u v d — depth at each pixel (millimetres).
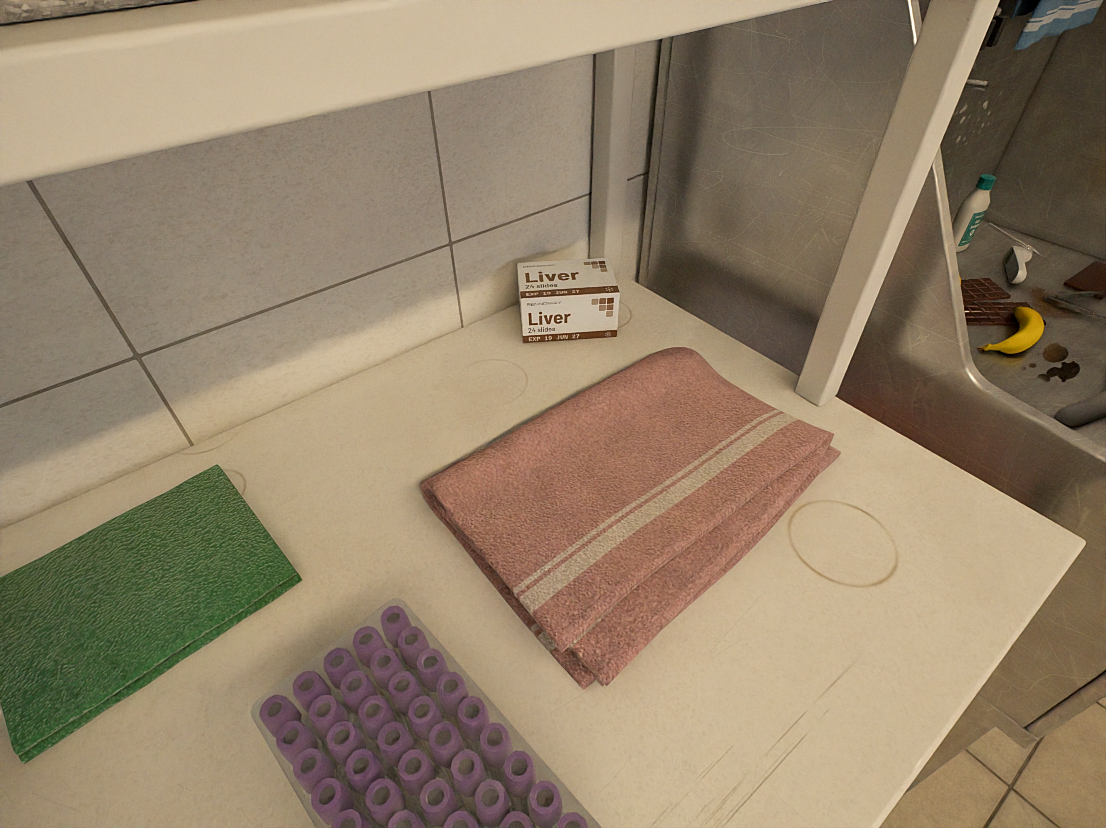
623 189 693
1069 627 572
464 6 172
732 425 535
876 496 501
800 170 584
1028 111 1387
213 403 555
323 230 533
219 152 451
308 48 153
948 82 385
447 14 170
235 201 476
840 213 571
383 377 625
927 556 458
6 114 125
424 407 590
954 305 527
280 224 507
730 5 234
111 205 427
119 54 131
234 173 465
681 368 579
